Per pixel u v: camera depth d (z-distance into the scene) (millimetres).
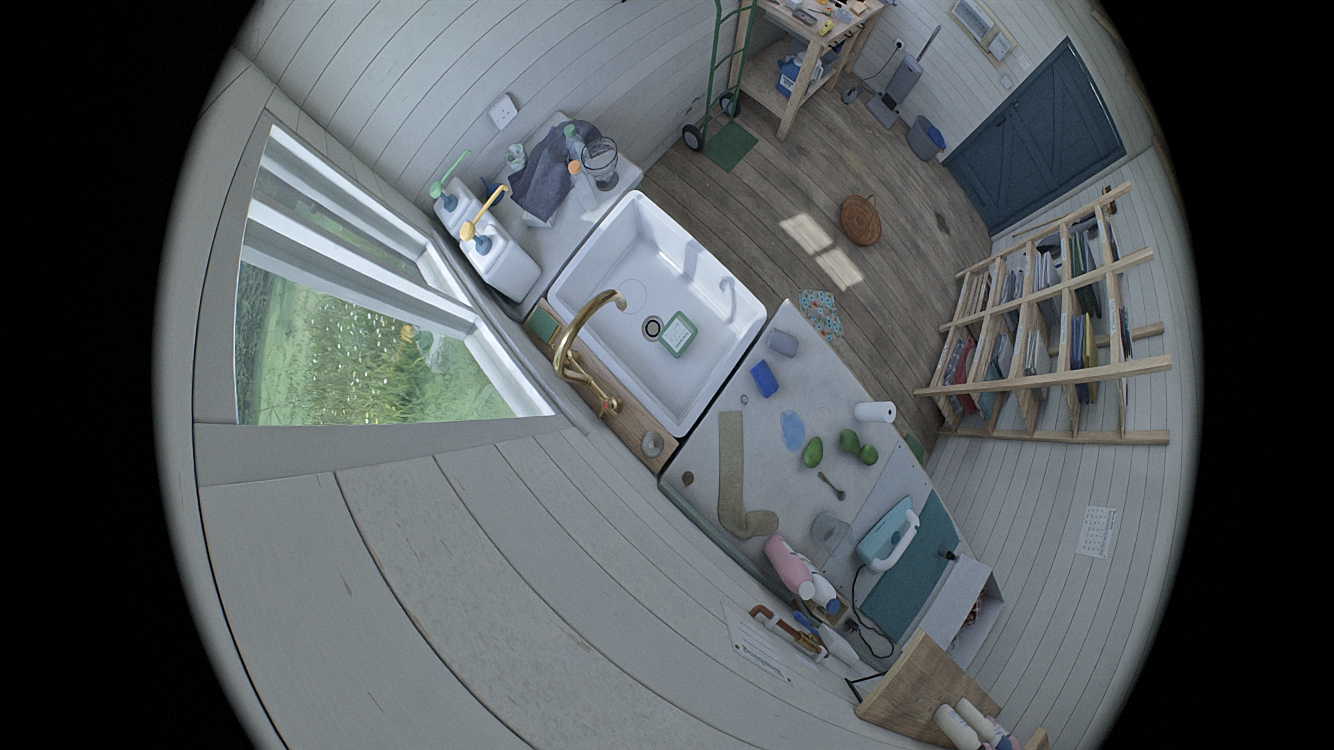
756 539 847
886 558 764
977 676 532
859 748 241
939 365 1647
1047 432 776
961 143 1611
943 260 1893
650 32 995
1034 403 911
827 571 833
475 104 661
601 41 862
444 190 679
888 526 791
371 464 139
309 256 172
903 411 1798
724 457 861
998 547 840
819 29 1006
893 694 336
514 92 755
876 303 1851
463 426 289
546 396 633
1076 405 564
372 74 292
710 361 1136
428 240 631
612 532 397
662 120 1614
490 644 129
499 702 101
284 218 110
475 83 605
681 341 1028
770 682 321
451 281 622
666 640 274
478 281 817
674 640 284
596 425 787
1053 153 738
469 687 95
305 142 167
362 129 366
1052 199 972
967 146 1595
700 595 435
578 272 959
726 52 1510
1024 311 955
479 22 455
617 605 270
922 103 1690
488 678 109
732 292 954
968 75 1082
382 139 446
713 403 945
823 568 834
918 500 849
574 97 995
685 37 1167
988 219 1859
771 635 481
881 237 1891
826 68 1616
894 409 717
